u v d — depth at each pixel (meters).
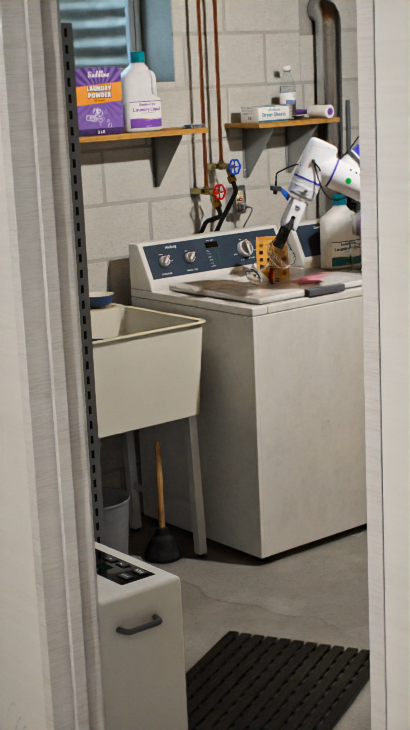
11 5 2.448
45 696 2.739
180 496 5.025
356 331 4.843
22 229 2.527
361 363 4.882
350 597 4.409
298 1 5.493
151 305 4.965
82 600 2.735
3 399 2.672
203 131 5.012
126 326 4.994
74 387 2.650
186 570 4.714
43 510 2.645
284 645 4.035
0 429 2.702
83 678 2.748
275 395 4.638
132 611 2.995
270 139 5.499
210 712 3.656
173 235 5.255
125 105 4.879
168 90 5.148
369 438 1.873
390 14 1.716
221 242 5.198
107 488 4.768
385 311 1.811
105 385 4.420
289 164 5.564
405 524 1.849
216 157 5.337
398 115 1.734
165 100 5.143
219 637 4.145
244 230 5.285
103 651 2.960
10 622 2.808
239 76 5.352
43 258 2.558
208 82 5.259
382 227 1.789
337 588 4.490
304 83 5.575
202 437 4.857
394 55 1.723
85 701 2.760
